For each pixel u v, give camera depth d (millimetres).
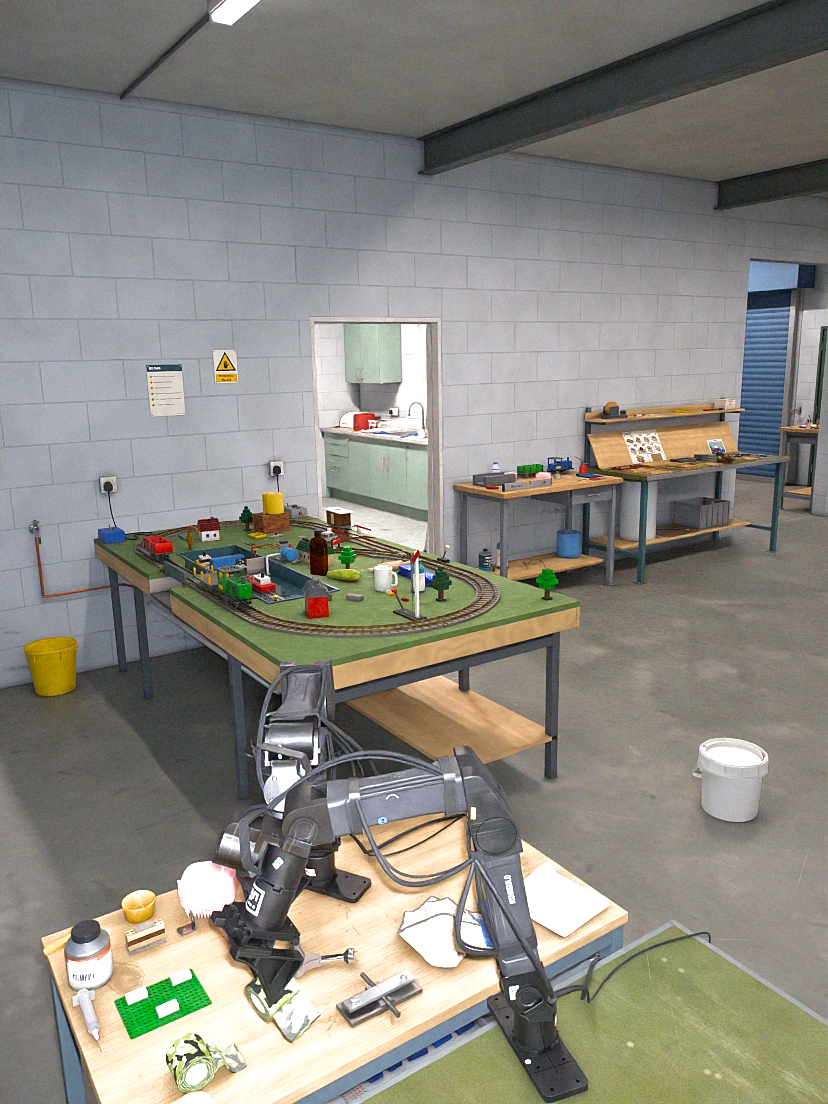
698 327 7537
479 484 6209
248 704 4521
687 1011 1310
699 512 7467
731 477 8180
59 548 4846
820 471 9172
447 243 5930
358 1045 1258
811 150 6226
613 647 5279
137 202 4752
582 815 3374
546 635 3526
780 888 2893
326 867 1619
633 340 7115
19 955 2640
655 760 3814
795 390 11196
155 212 4814
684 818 3337
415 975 1398
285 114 5035
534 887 1603
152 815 3437
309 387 5537
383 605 3472
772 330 11286
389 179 5594
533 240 6345
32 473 4696
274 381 5395
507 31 3806
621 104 4300
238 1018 1314
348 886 1617
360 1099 1167
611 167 6644
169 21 3618
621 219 6799
